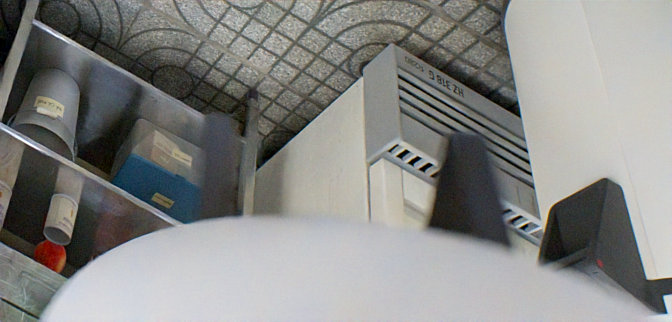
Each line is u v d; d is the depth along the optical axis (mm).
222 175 85
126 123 1925
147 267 66
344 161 1597
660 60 1132
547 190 1211
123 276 67
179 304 60
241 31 1789
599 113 1151
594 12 1243
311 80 1822
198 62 1917
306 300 55
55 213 1670
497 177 77
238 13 1752
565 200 1131
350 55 1723
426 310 52
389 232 59
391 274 55
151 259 66
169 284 62
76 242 1841
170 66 1965
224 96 1974
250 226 64
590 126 1154
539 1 1357
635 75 1139
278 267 58
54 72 1855
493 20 1524
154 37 1909
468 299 52
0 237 1956
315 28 1703
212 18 1792
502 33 1538
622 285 966
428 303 52
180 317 58
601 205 1040
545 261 1075
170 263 64
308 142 1788
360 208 1476
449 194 81
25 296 1398
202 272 61
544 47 1305
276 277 57
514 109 1666
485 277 54
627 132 1102
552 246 1096
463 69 1638
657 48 1146
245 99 1954
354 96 1652
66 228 1653
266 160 2075
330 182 1623
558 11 1304
